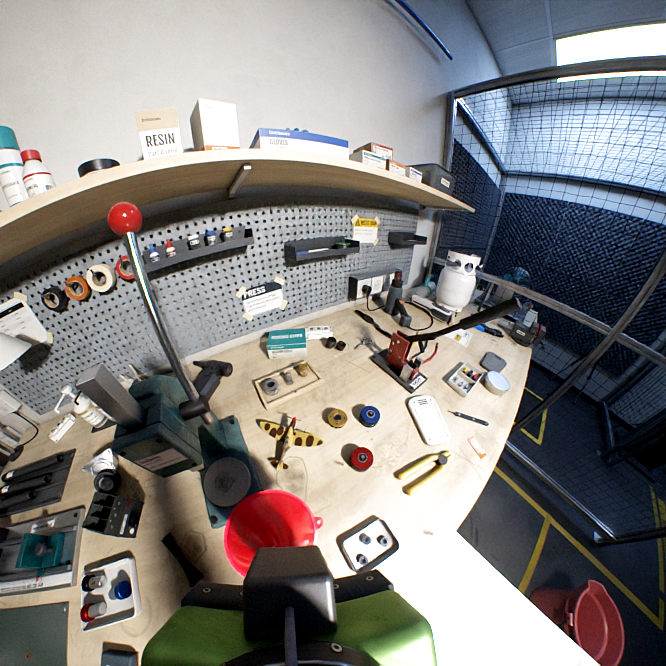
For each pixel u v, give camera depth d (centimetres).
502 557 39.8
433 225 90.8
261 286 58.7
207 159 18.6
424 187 40.6
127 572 12.8
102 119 15.0
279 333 63.0
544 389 116.4
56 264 23.0
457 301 76.9
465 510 21.0
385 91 36.5
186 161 17.4
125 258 30.9
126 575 12.4
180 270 43.0
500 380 40.4
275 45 19.3
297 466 33.4
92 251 27.4
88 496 21.2
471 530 56.8
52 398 32.5
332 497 27.9
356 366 56.4
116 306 38.6
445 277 77.4
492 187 102.8
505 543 44.4
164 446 13.4
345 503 26.7
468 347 58.9
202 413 19.5
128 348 43.8
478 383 44.8
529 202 98.6
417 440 35.0
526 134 68.0
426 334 40.0
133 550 16.2
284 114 33.1
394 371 51.7
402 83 35.6
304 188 49.5
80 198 13.1
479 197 99.0
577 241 73.4
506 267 147.5
